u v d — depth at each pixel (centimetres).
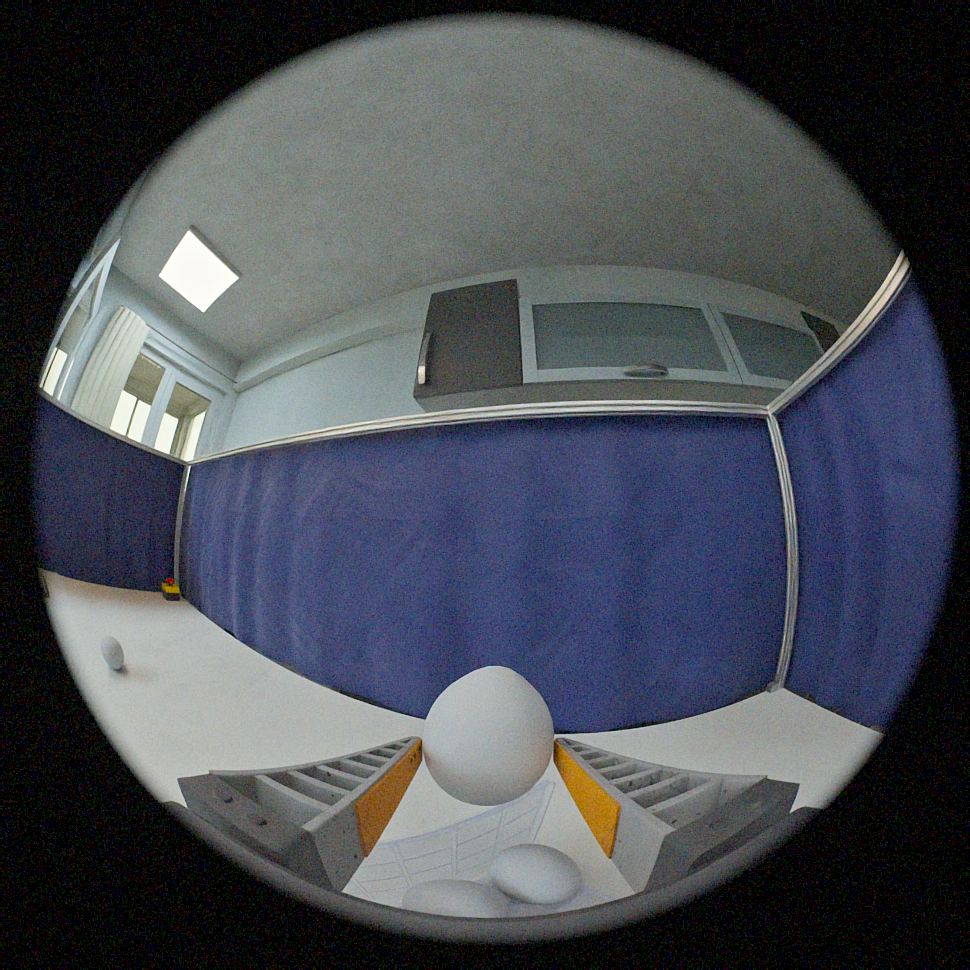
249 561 55.4
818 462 27.1
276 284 119.4
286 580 52.2
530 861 6.3
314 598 48.6
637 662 36.0
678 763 19.4
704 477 40.9
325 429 54.4
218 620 53.3
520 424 49.0
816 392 25.0
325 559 50.3
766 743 13.8
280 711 28.4
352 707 37.6
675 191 68.0
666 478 42.6
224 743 13.6
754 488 38.4
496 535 45.6
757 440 40.0
